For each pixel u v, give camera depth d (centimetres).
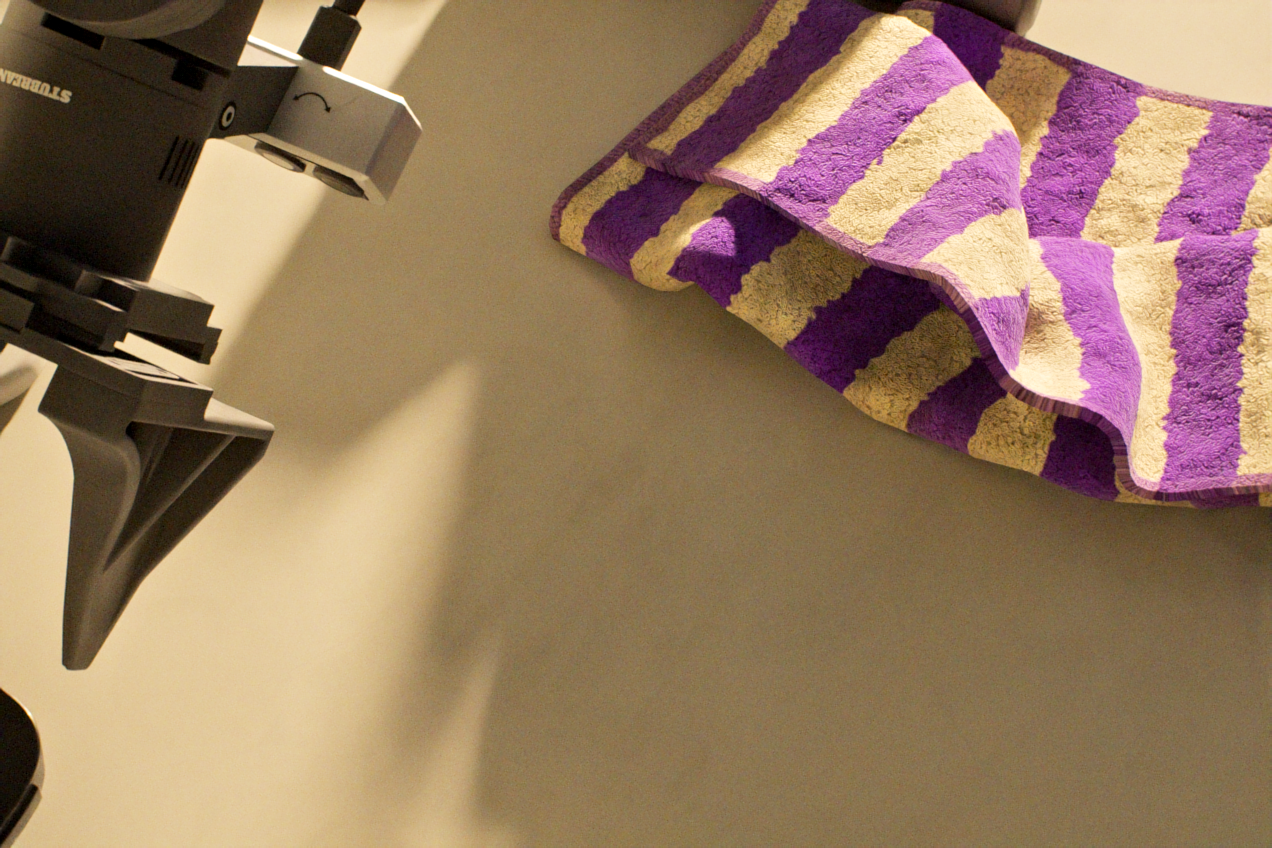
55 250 81.5
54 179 81.3
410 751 91.0
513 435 95.8
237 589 93.8
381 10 103.7
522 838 89.5
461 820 89.9
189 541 94.6
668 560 93.5
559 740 90.9
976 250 91.0
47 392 78.6
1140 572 92.5
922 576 92.8
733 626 92.3
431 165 100.6
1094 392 89.5
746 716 90.9
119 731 91.8
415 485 95.1
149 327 82.9
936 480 94.3
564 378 96.6
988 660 91.4
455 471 95.3
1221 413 91.2
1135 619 91.8
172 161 82.7
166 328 84.0
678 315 97.5
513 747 90.9
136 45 81.3
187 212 100.3
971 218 91.8
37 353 78.6
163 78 81.7
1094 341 91.4
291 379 97.1
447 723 91.3
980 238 91.3
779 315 94.6
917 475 94.4
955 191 92.7
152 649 93.0
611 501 94.5
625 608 92.8
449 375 96.9
